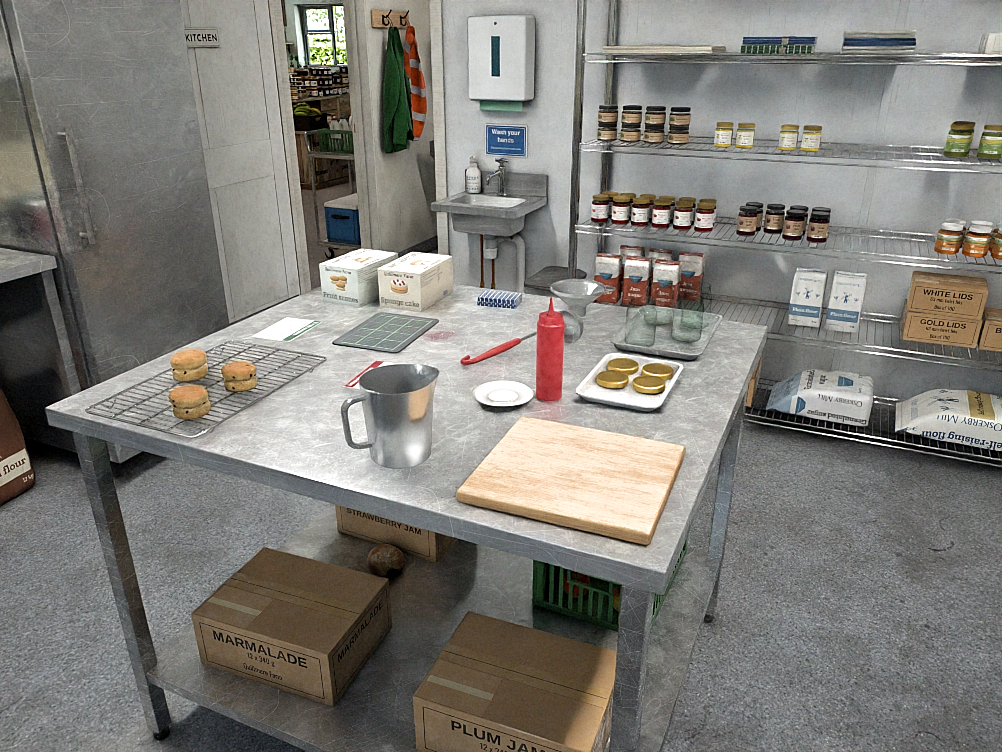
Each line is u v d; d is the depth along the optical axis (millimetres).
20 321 2803
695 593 2022
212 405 1460
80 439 1532
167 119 2809
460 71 3533
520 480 1203
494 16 3268
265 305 4179
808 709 1948
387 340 1816
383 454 1270
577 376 1627
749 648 2143
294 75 8998
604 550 1075
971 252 2631
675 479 1246
